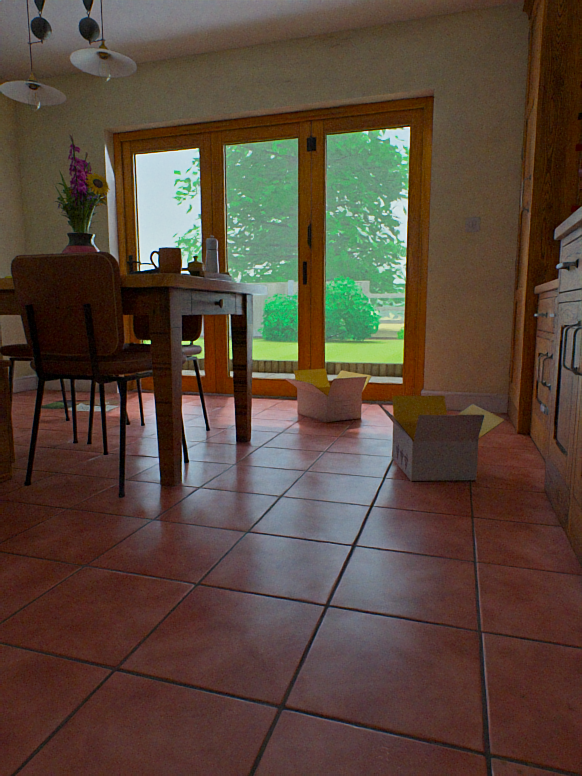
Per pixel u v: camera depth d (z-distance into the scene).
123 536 1.514
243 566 1.334
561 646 1.013
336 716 0.838
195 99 3.710
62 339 1.839
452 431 1.950
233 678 0.926
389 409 3.497
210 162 3.868
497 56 3.126
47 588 1.229
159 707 0.858
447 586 1.236
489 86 3.159
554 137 2.551
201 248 3.984
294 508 1.729
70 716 0.841
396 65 3.295
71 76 3.972
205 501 1.794
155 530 1.555
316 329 3.803
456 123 3.240
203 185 3.908
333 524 1.599
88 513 1.687
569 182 2.558
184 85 3.720
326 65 3.419
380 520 1.629
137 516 1.662
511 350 3.267
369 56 3.335
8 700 0.873
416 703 0.865
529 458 2.319
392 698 0.877
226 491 1.895
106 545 1.455
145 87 3.809
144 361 1.902
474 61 3.165
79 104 3.984
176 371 1.906
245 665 0.960
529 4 2.949
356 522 1.614
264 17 3.211
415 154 3.446
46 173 4.152
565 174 2.559
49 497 1.835
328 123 3.583
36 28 2.516
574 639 1.034
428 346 3.469
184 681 0.918
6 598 1.186
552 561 1.360
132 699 0.876
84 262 1.735
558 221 2.595
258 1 3.046
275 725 0.822
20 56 3.696
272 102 3.554
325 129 3.594
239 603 1.164
